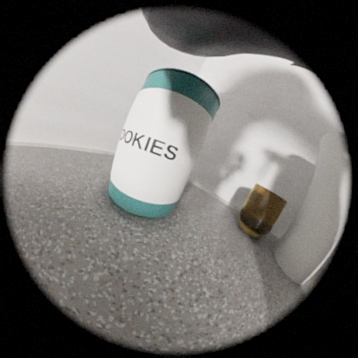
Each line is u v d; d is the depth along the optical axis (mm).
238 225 175
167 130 83
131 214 105
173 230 109
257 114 219
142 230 91
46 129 108
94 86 148
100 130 226
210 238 116
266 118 205
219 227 147
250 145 242
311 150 126
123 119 258
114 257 54
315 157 118
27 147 70
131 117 87
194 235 112
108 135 250
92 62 100
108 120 228
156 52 180
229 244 114
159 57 198
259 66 169
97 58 100
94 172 145
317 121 92
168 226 112
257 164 232
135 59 165
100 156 225
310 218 66
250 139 241
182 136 88
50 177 75
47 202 51
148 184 96
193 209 174
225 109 278
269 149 210
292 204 167
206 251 93
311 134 118
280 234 178
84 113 170
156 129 82
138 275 50
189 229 120
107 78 157
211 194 301
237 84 240
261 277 63
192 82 70
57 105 104
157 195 103
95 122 204
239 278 64
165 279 54
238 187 264
